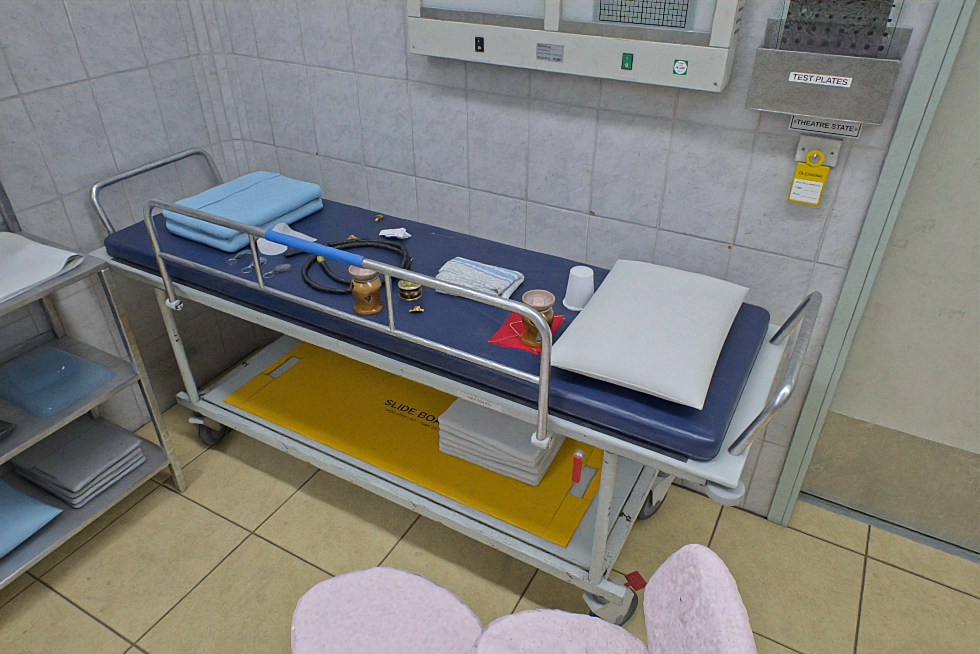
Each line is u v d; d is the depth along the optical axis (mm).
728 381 1467
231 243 1947
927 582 1986
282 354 2486
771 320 1847
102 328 2293
